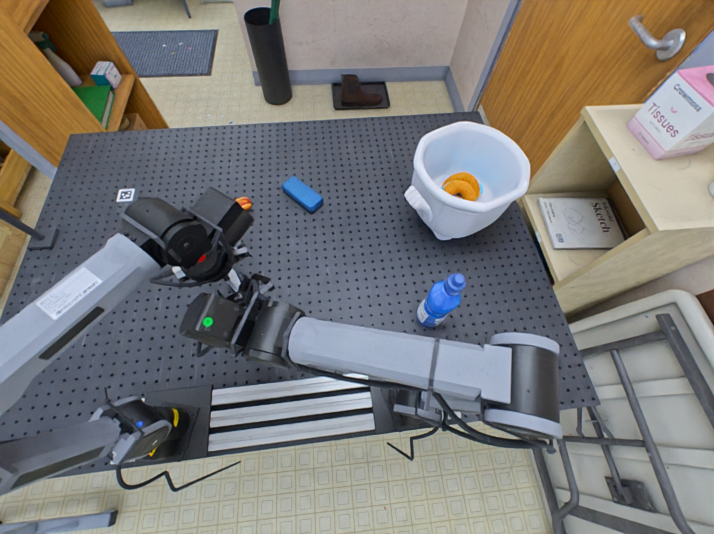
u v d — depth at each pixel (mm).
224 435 628
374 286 810
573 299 984
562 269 883
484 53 1726
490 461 1260
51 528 1008
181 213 351
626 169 649
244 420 640
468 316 782
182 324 395
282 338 349
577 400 704
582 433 1009
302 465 1235
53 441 375
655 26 842
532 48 1335
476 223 742
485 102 1754
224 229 416
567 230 924
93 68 1449
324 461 1243
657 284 884
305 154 1000
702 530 742
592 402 703
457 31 2015
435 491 1211
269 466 1231
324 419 673
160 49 2351
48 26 1348
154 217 333
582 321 1036
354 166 985
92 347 724
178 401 647
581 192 1006
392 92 2223
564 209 956
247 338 398
